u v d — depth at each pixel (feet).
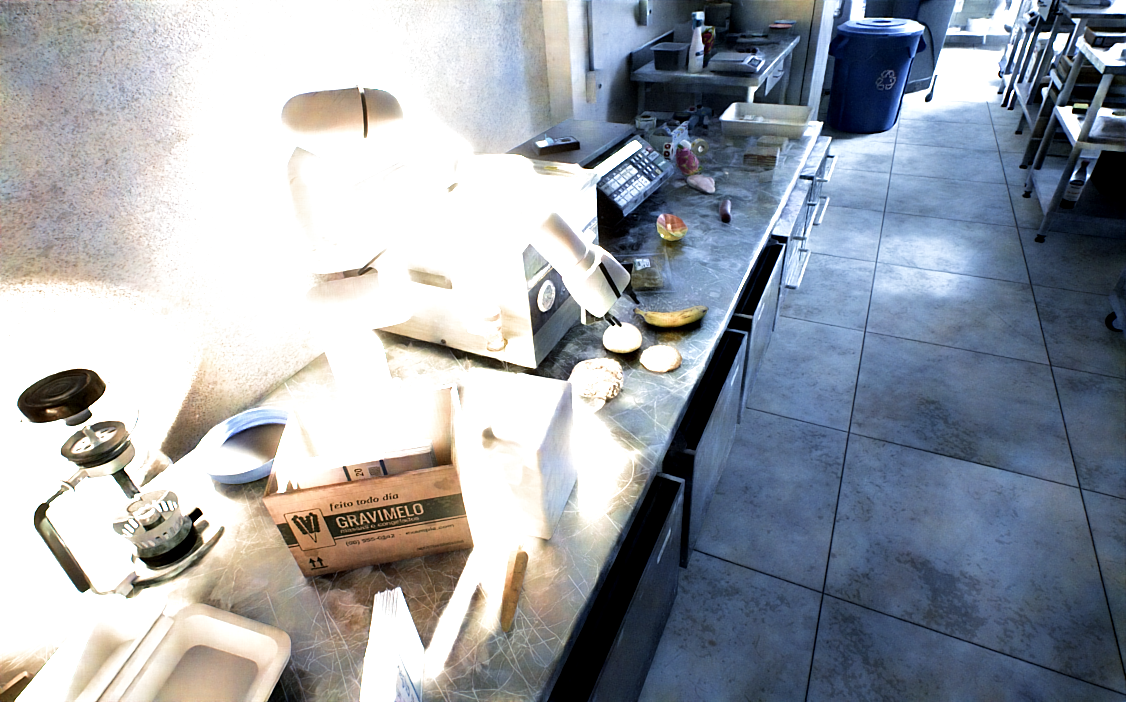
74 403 2.575
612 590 3.186
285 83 4.308
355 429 3.358
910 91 16.946
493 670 2.647
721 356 4.821
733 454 6.716
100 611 2.658
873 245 10.555
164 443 4.050
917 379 7.602
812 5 11.589
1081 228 10.706
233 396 4.452
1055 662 4.762
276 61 4.211
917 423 6.973
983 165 13.355
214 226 4.052
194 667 2.540
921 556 5.576
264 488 3.572
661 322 4.667
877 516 5.957
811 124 8.807
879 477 6.354
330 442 3.380
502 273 3.921
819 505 6.098
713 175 7.340
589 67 7.752
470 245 3.903
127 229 3.574
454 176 3.307
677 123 8.547
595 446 3.724
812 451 6.696
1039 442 6.647
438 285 4.220
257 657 2.623
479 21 6.123
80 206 3.335
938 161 13.681
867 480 6.329
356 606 2.926
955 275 9.605
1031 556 5.523
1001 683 4.654
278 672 2.504
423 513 2.958
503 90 6.753
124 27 3.349
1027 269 9.665
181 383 4.070
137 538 3.017
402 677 2.290
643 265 5.328
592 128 6.747
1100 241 10.288
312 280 4.889
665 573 3.777
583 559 3.079
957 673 4.729
